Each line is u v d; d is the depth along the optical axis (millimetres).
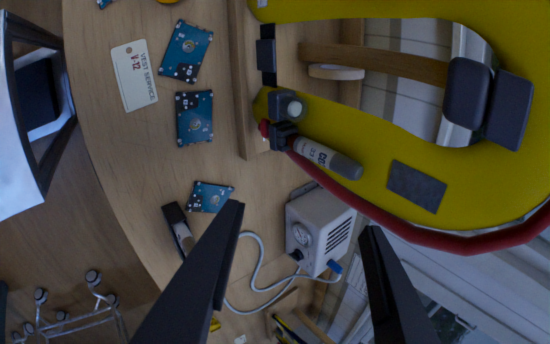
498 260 350
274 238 705
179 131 393
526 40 85
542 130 98
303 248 649
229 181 515
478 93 129
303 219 600
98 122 298
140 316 1545
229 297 692
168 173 416
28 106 518
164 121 374
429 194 218
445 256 497
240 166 518
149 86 331
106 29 246
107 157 328
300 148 326
